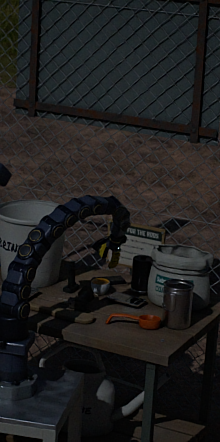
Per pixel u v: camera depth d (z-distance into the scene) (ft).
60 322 11.723
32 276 10.853
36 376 11.147
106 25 13.837
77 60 14.151
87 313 11.869
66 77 14.261
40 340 17.006
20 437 12.469
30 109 14.576
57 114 14.485
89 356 16.531
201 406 13.080
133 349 11.187
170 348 11.215
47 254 12.551
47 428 10.483
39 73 14.458
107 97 14.083
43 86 14.479
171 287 11.861
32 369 11.656
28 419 10.549
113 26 13.796
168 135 13.818
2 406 10.780
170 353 11.093
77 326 11.643
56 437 10.543
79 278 13.062
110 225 13.197
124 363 16.356
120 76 13.924
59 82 14.353
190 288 11.588
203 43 13.222
